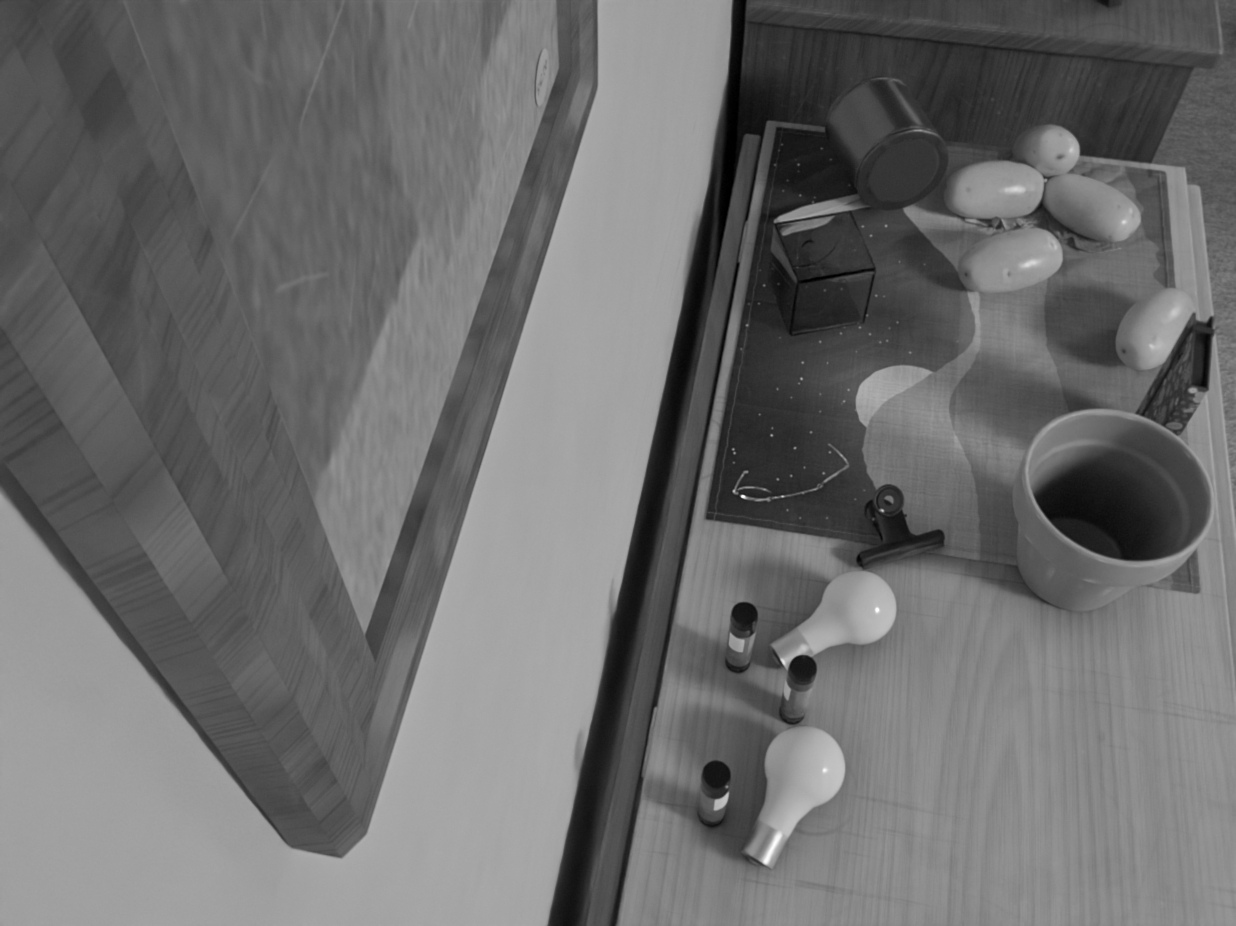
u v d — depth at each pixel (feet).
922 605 3.296
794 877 2.896
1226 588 3.395
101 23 0.470
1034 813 2.971
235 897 0.962
